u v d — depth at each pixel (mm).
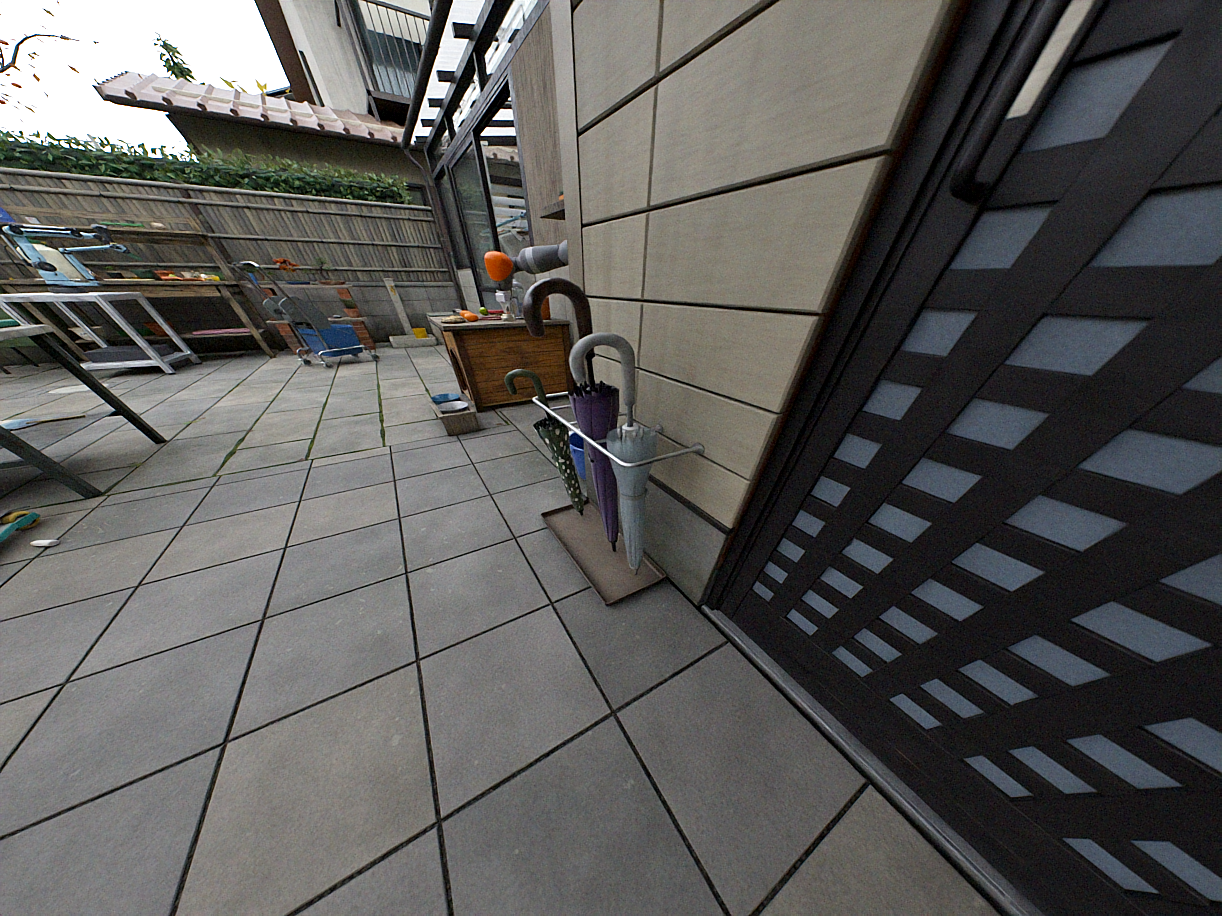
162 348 2855
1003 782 414
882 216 299
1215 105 181
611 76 457
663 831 492
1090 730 321
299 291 3656
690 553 761
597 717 619
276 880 449
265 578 901
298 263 3544
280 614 808
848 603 498
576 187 607
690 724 611
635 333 626
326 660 708
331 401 2207
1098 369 243
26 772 545
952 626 390
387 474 1387
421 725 606
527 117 1641
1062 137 226
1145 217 213
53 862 461
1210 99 182
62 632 760
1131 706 292
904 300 316
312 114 4379
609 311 671
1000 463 304
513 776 547
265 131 4289
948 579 376
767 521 571
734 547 654
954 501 351
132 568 928
